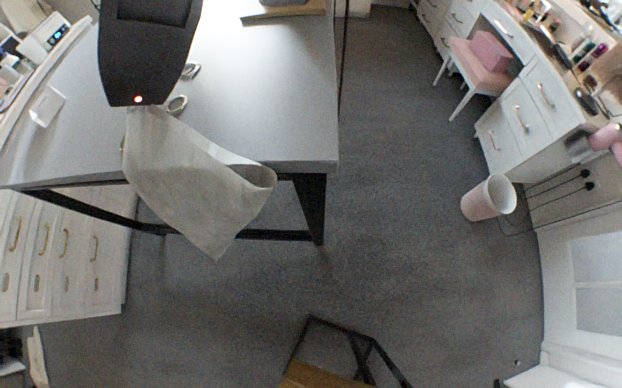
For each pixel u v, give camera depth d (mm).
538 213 984
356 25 1643
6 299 278
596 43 396
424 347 867
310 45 239
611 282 442
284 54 235
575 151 489
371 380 430
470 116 1284
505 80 827
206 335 911
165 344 884
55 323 854
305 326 901
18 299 320
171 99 221
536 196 1001
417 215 1076
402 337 892
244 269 1017
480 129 1079
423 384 801
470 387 762
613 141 326
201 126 203
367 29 1619
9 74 355
